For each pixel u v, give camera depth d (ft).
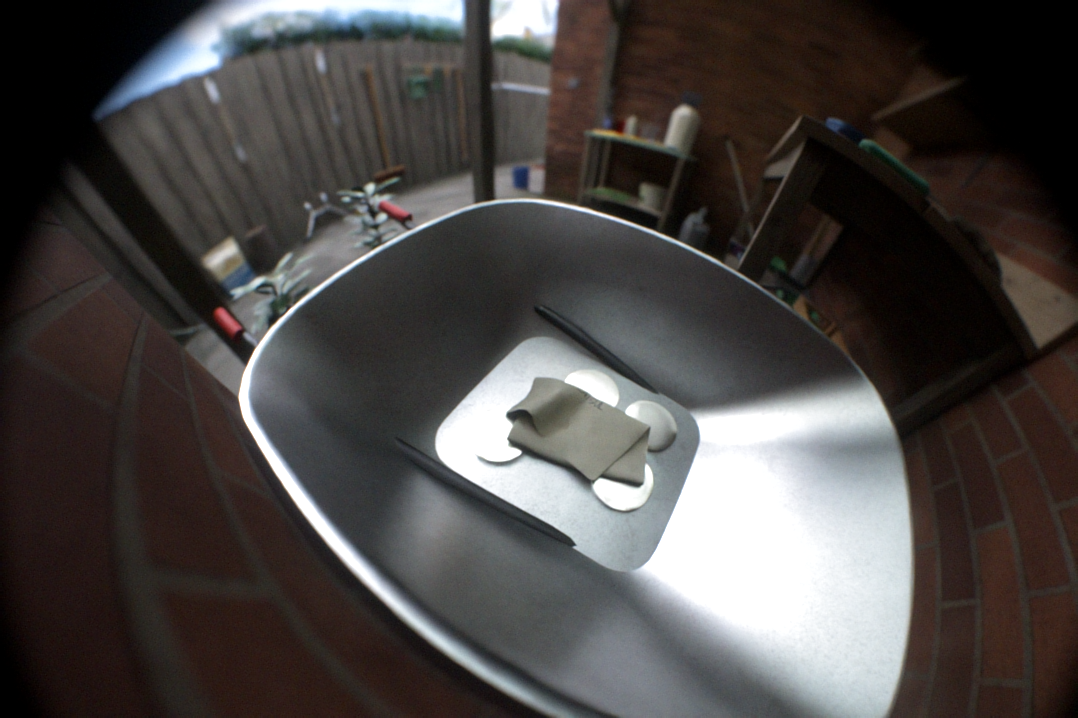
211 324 1.257
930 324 0.775
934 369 0.765
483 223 1.267
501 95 5.482
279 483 0.622
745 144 2.590
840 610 0.636
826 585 0.729
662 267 1.246
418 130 4.946
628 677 0.533
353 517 0.538
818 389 1.119
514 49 3.959
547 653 0.500
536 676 0.415
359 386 1.098
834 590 0.695
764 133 2.157
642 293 1.394
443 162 6.833
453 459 1.396
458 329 1.437
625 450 1.414
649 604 1.080
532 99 6.442
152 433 0.178
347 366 1.030
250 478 0.459
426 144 5.651
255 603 0.209
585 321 1.663
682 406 1.637
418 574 0.517
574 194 5.777
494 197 3.369
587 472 1.324
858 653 0.498
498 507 1.256
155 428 0.190
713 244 5.134
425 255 1.120
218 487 0.301
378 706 0.231
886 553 0.606
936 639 0.394
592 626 0.718
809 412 1.166
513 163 9.342
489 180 3.006
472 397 1.550
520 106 6.498
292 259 4.658
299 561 0.396
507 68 4.358
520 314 1.706
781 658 0.669
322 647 0.254
